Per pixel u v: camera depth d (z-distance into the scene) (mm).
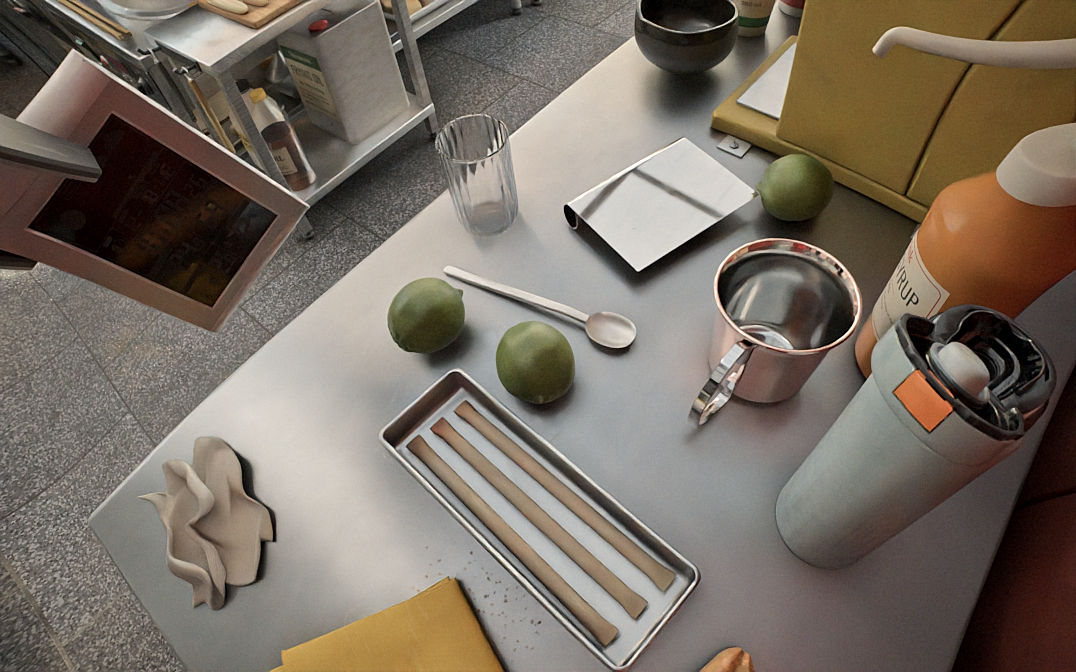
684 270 546
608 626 383
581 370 500
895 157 519
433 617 391
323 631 406
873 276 524
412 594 415
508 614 403
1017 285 317
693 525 424
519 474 452
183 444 495
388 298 560
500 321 534
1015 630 365
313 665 378
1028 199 296
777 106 620
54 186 300
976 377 182
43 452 1386
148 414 1419
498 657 389
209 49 1204
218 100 1925
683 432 462
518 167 641
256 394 516
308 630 407
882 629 371
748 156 619
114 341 1560
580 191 613
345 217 1719
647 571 398
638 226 545
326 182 1620
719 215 545
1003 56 277
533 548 422
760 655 373
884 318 424
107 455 1365
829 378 475
